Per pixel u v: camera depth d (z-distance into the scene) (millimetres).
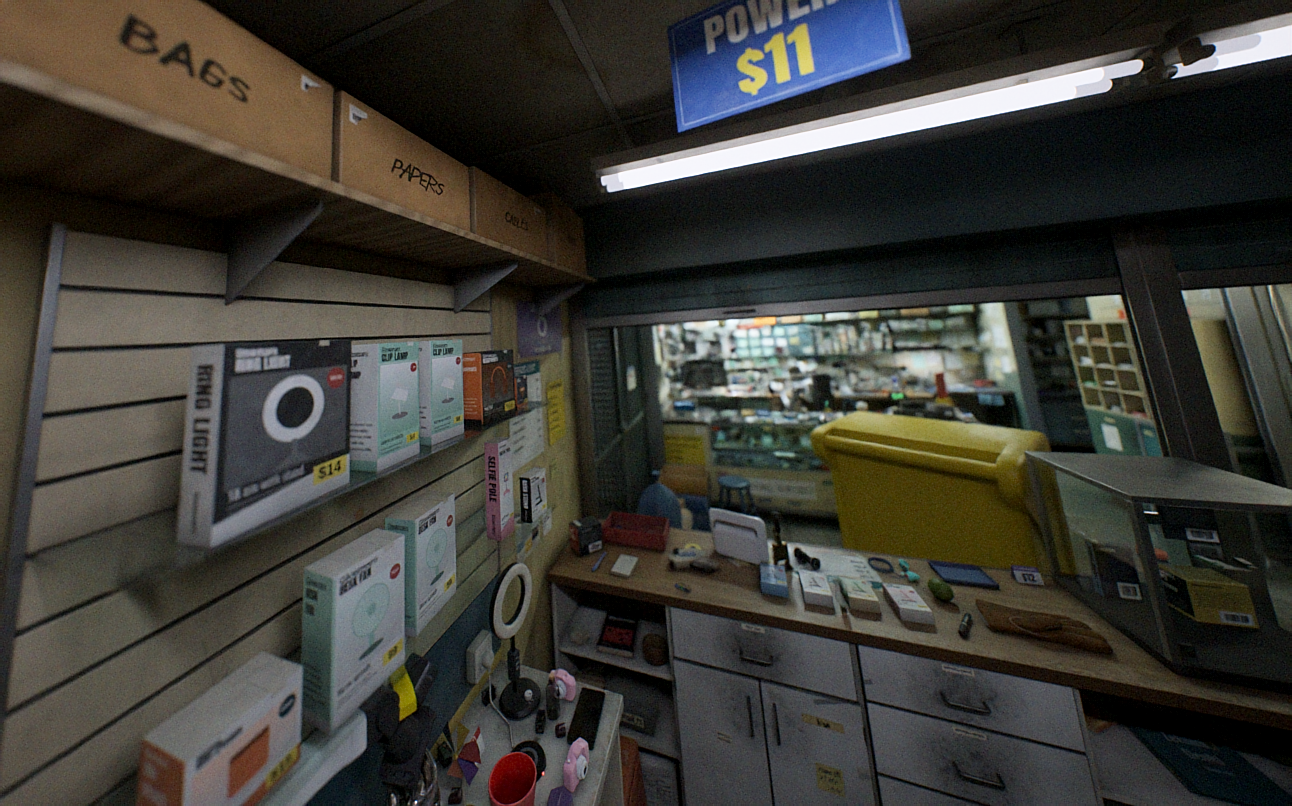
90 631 500
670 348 5803
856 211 1546
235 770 458
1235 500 1037
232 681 521
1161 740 1132
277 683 513
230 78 487
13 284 486
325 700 564
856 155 1566
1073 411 4877
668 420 4231
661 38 868
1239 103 1193
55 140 406
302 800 559
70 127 385
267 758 489
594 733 1026
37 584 467
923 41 925
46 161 446
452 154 1346
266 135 522
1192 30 759
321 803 735
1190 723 1173
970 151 1429
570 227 1611
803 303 1827
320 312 836
